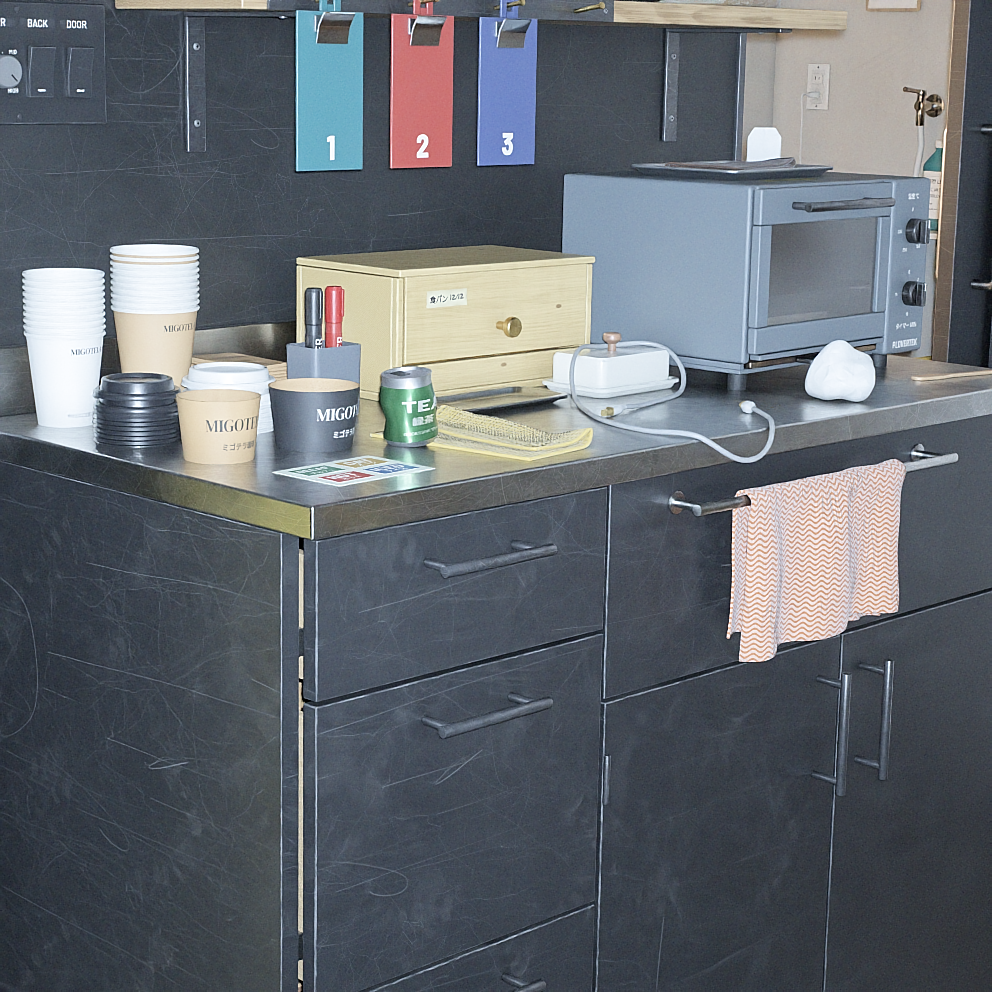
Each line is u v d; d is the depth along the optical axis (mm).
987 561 2581
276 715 1848
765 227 2373
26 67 2144
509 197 2664
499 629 1992
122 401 2027
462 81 2577
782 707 2329
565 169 2727
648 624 2145
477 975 2045
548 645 2051
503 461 1990
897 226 2566
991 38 3600
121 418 2025
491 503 1929
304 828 1877
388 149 2511
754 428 2195
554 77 2687
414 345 2301
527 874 2073
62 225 2212
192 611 1915
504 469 1952
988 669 2622
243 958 1928
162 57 2267
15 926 2201
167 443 2043
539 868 2085
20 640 2124
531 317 2418
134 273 2156
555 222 2729
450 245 2605
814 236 2635
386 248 2533
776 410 2310
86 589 2030
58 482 2040
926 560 2486
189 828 1961
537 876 2084
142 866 2023
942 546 2506
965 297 3667
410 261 2365
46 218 2197
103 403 2041
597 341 2546
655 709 2174
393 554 1880
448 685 1955
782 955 2403
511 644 2006
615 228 2504
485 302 2365
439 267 2307
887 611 2329
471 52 2580
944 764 2584
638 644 2139
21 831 2169
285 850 1871
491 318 2375
